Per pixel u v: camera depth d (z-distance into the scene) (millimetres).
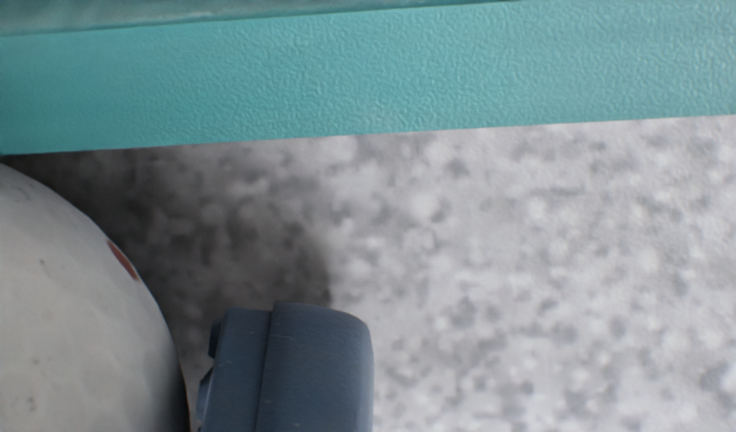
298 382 117
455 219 138
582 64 103
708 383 139
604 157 134
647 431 141
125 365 118
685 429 140
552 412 141
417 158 137
